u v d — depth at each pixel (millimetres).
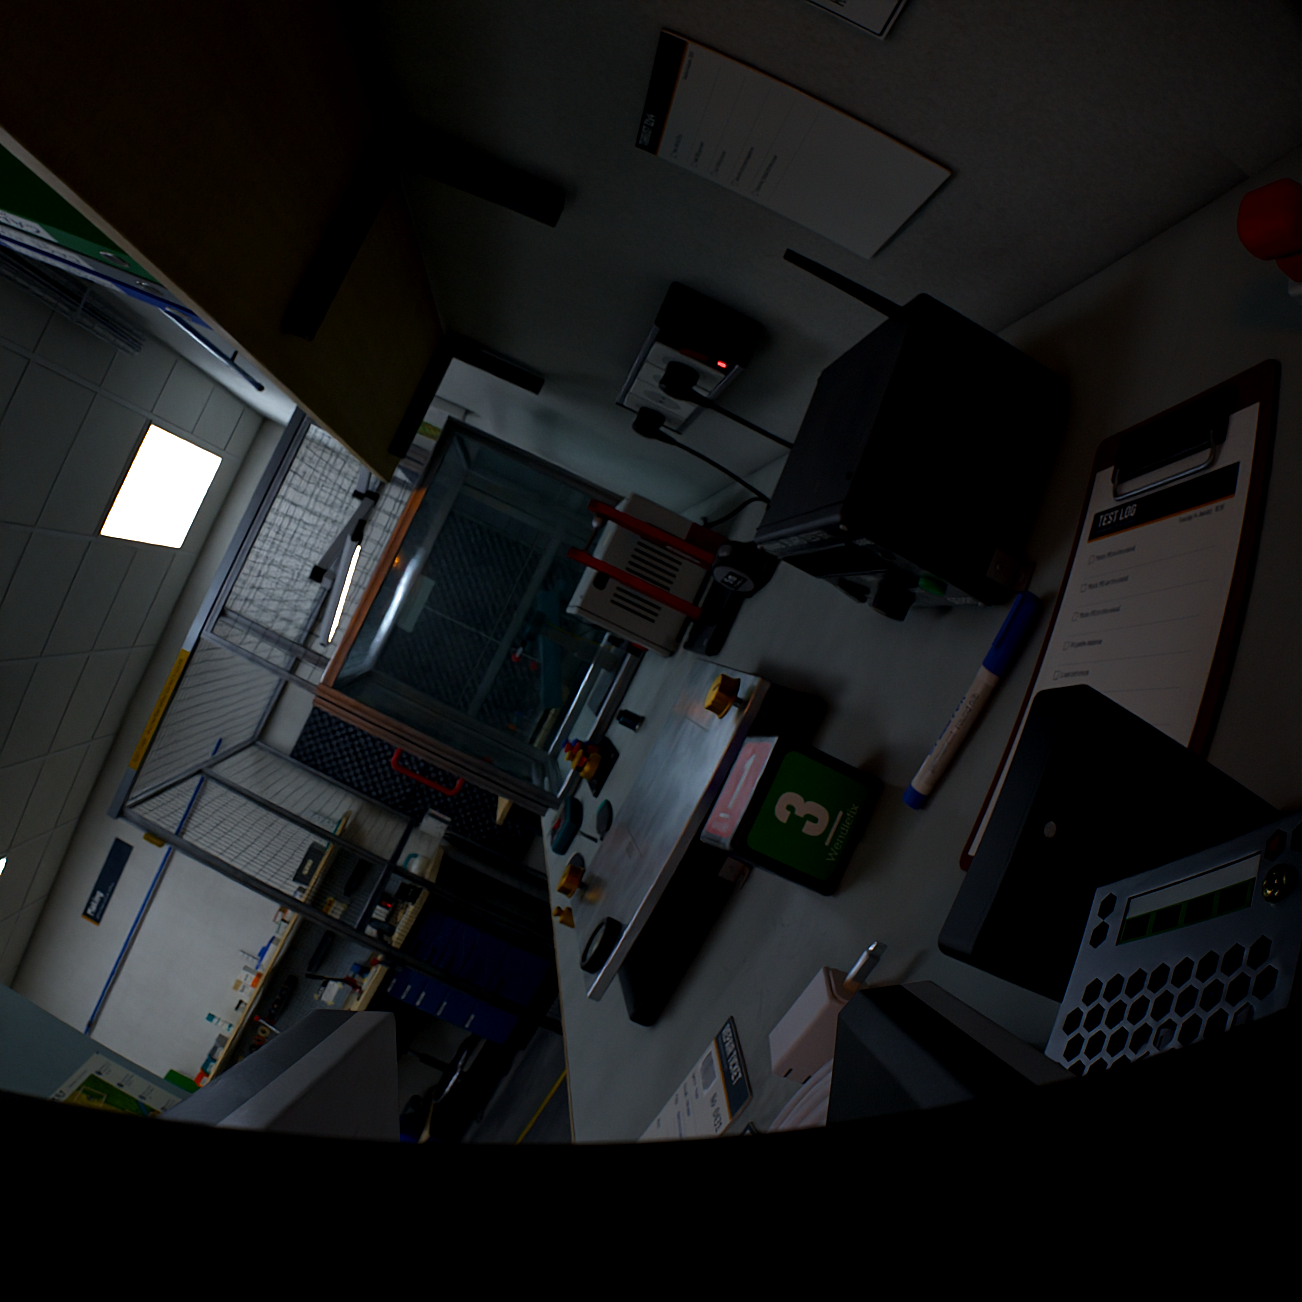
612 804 1462
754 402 1237
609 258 1011
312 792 5980
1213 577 295
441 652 5884
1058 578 448
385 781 5895
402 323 1369
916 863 476
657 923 837
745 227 775
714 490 1912
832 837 567
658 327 990
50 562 4222
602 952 783
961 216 565
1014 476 502
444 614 5883
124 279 824
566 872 1034
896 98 487
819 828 569
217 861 3801
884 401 517
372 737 5914
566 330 1357
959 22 388
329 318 1046
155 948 6088
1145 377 409
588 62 640
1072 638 403
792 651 921
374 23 721
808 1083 358
